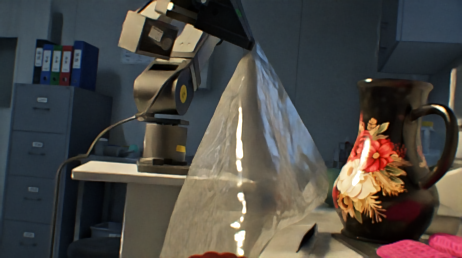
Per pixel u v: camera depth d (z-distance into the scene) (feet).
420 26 6.711
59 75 11.580
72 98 10.987
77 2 13.345
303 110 12.050
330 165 11.548
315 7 12.126
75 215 11.488
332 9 12.046
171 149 2.228
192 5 1.839
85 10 13.287
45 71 11.654
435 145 6.993
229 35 1.779
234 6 1.744
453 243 1.221
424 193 1.358
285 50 12.210
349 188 1.428
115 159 10.790
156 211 2.142
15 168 11.161
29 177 11.084
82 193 11.007
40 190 11.016
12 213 11.116
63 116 11.005
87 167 2.057
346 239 1.440
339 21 11.999
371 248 1.327
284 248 1.289
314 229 1.578
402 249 1.267
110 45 13.097
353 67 11.879
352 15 11.948
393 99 1.424
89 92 11.707
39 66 11.745
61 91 11.046
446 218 1.729
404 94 1.419
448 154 1.292
